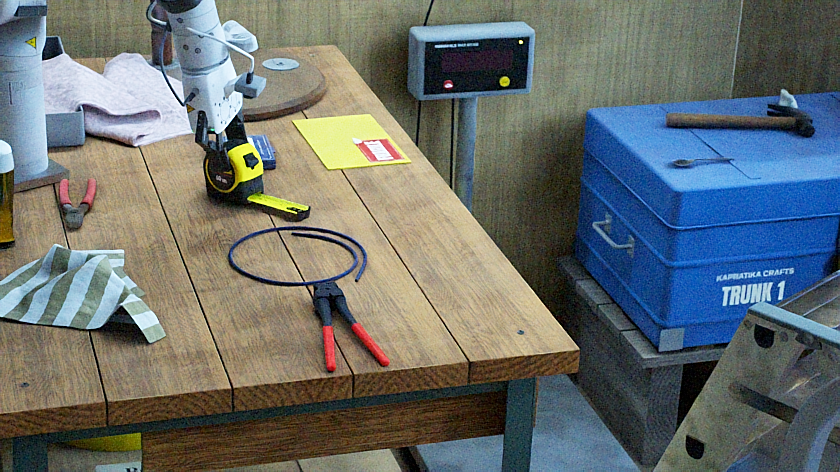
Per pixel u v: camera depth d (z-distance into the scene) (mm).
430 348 2080
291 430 2123
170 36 2978
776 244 3188
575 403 3401
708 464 2413
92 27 3144
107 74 2895
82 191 2505
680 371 3264
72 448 2986
